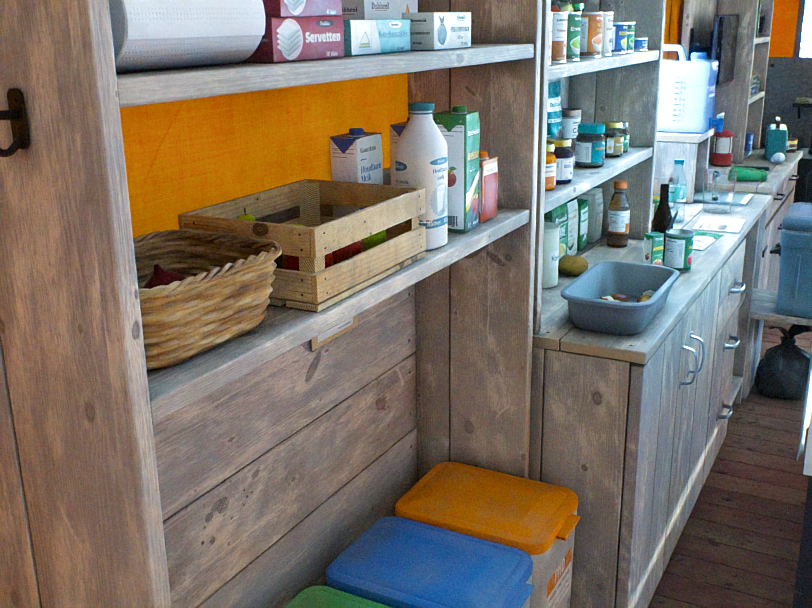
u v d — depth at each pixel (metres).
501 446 2.129
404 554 1.785
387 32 1.407
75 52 0.854
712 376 2.862
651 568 2.355
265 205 1.517
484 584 1.691
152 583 1.016
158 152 1.423
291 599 1.817
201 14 0.991
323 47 1.228
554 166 2.126
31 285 0.974
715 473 3.299
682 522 2.708
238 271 1.115
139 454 0.970
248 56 1.113
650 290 2.287
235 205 1.445
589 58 2.274
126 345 0.932
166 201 1.453
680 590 2.632
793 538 2.884
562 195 2.113
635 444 2.024
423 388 2.192
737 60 4.648
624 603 2.147
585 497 2.117
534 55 1.843
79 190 0.901
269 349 1.162
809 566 1.764
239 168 1.599
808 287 3.671
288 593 1.804
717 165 4.688
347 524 1.981
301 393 1.752
